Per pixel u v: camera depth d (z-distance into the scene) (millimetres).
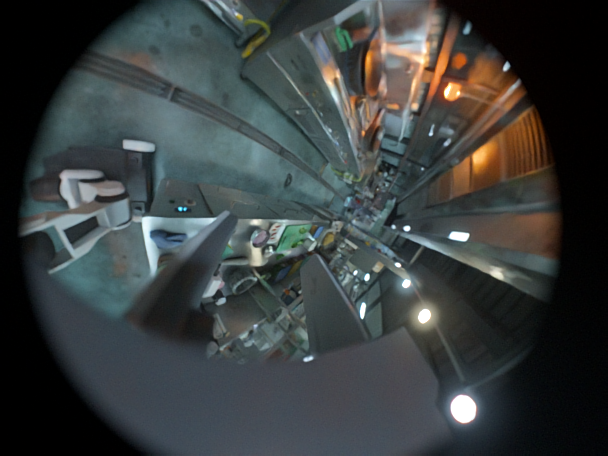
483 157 455
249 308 820
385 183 3971
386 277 4426
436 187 1511
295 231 1026
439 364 568
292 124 1276
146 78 250
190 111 570
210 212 564
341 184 3552
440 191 1370
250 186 1415
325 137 1211
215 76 509
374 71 495
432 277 1523
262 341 4163
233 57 471
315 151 1877
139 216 554
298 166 1934
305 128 1194
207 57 381
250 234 669
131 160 366
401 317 1953
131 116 318
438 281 1317
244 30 283
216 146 883
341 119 744
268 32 276
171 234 340
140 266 780
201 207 550
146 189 534
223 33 304
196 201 579
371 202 5538
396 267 1776
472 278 840
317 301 60
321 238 1471
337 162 1758
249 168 1266
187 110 551
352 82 525
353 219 5003
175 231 348
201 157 844
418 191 2416
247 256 755
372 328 2696
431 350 801
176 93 458
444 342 619
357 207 4470
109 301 539
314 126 1067
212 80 517
